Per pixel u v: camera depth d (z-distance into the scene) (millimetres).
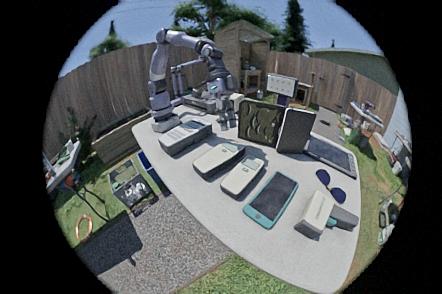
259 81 4005
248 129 426
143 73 1764
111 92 1430
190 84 2758
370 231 441
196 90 326
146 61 1666
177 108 770
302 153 389
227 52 2458
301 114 298
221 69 260
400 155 846
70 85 623
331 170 317
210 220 229
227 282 479
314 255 140
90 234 487
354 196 222
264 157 381
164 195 1050
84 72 767
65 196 640
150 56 1664
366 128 2288
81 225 497
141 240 661
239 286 450
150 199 987
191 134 407
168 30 251
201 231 803
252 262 158
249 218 232
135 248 585
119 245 549
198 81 2886
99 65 958
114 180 933
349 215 157
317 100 3464
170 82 2205
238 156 362
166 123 503
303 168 336
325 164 341
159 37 259
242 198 272
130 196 865
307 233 171
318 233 149
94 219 643
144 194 1000
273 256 160
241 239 196
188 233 783
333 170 316
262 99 3477
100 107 1361
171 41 267
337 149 384
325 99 3218
